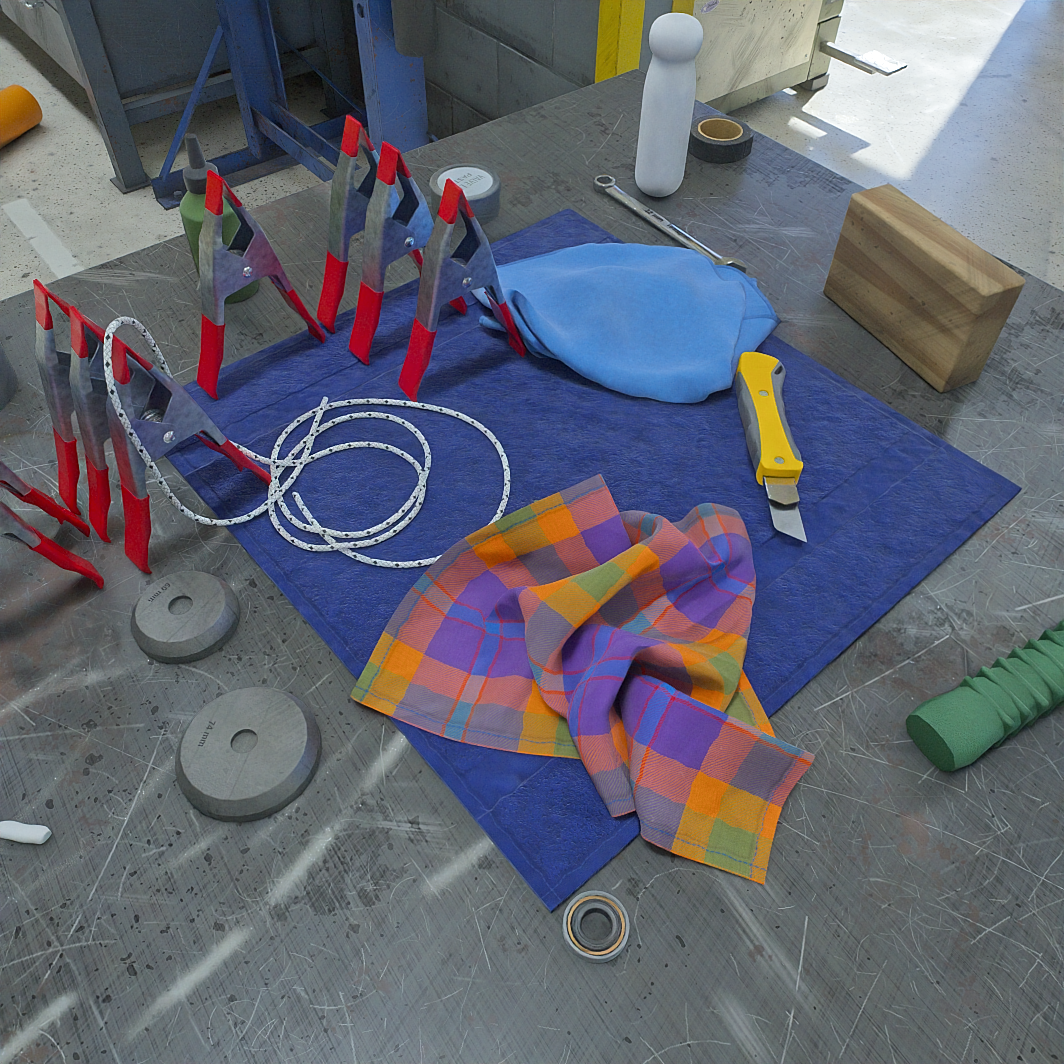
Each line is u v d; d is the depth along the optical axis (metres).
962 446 0.653
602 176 0.865
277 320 0.732
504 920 0.442
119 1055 0.403
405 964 0.428
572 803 0.475
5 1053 0.403
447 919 0.441
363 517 0.596
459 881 0.453
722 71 2.577
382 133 1.886
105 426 0.531
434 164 0.889
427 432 0.647
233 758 0.476
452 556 0.548
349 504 0.603
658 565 0.516
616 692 0.472
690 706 0.467
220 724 0.488
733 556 0.553
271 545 0.580
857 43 3.115
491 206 0.816
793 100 2.844
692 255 0.775
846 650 0.542
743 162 0.900
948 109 2.821
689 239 0.804
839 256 0.732
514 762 0.489
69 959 0.428
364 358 0.684
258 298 0.750
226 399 0.666
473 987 0.422
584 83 1.991
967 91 2.900
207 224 0.592
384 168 0.609
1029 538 0.599
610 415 0.661
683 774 0.468
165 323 0.728
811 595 0.561
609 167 0.891
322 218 0.826
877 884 0.455
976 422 0.669
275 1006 0.416
